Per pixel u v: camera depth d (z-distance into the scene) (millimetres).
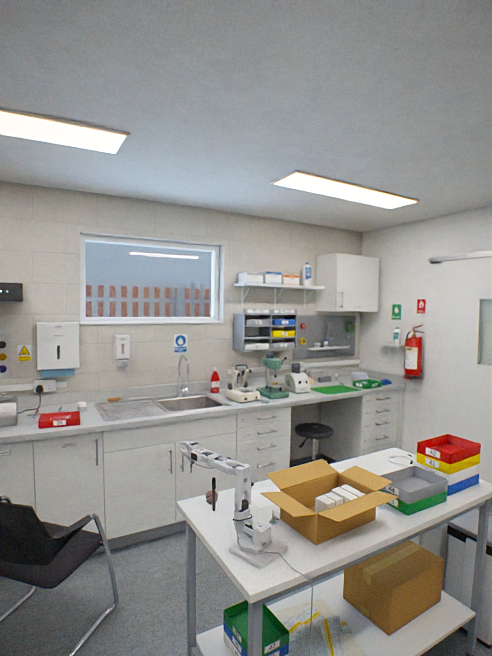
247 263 3608
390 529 1364
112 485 2483
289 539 1305
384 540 1302
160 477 2642
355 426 3652
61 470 2326
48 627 1883
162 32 1166
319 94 1519
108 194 2958
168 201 3158
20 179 2580
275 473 1522
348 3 1035
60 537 1615
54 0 1021
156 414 2671
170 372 3289
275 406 3051
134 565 2410
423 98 1519
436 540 2024
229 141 1985
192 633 1552
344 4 1039
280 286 3562
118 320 3144
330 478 1566
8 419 2318
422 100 1535
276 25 1132
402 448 3864
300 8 1060
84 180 2618
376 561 1774
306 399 3202
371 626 1647
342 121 1743
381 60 1287
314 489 1521
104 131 1836
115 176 2539
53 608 2014
